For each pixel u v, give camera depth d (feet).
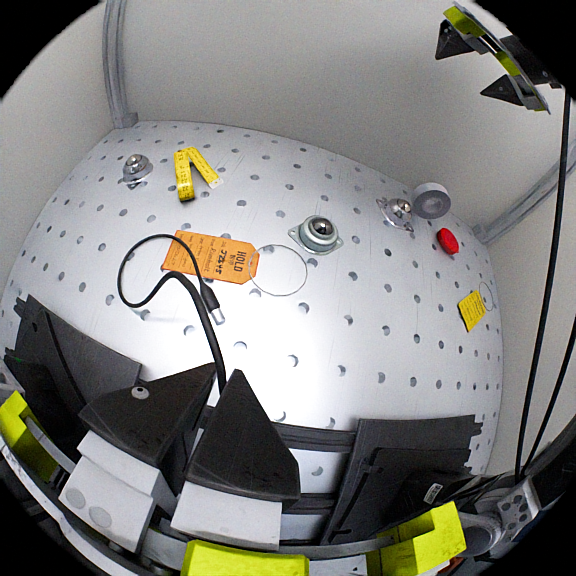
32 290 0.507
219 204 0.843
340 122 0.956
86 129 0.694
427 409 0.702
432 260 0.996
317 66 0.670
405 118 0.804
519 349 0.785
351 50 0.541
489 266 1.173
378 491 0.452
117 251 0.680
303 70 0.705
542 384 0.506
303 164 1.042
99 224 0.698
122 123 0.923
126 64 0.532
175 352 0.615
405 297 0.866
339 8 0.312
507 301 0.984
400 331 0.802
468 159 0.836
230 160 0.956
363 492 0.448
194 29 0.436
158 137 0.955
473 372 0.814
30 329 0.378
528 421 0.494
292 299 0.759
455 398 0.742
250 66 0.706
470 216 1.193
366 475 0.482
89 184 0.754
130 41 0.364
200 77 0.759
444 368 0.785
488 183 0.892
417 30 0.292
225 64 0.690
